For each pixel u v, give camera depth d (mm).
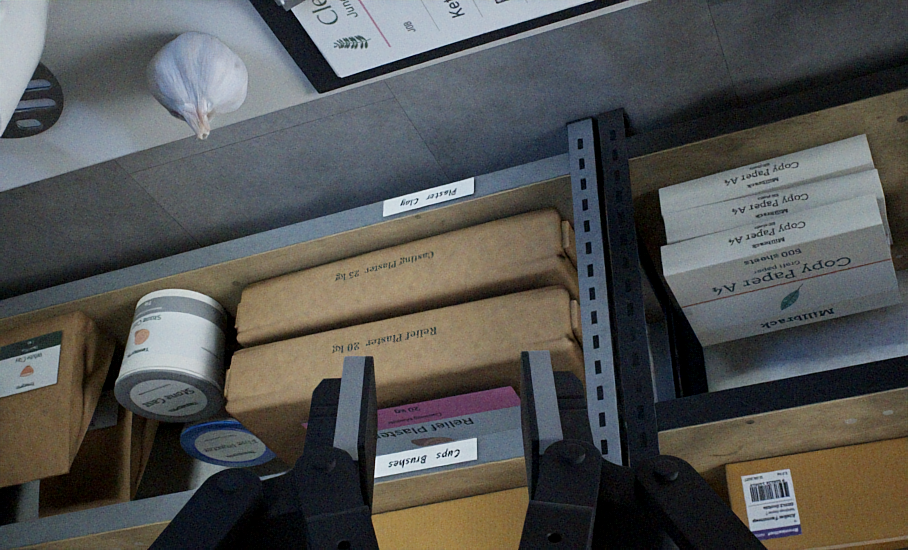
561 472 236
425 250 1795
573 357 1671
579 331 1677
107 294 1959
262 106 654
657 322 2045
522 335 1672
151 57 622
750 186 1672
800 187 1647
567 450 239
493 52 1644
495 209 1776
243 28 605
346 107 1734
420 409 1764
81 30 606
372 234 1826
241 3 591
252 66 628
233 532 224
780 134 1640
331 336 1789
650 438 1431
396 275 1790
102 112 657
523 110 1742
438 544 1562
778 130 1633
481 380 1718
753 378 1924
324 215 1949
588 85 1700
